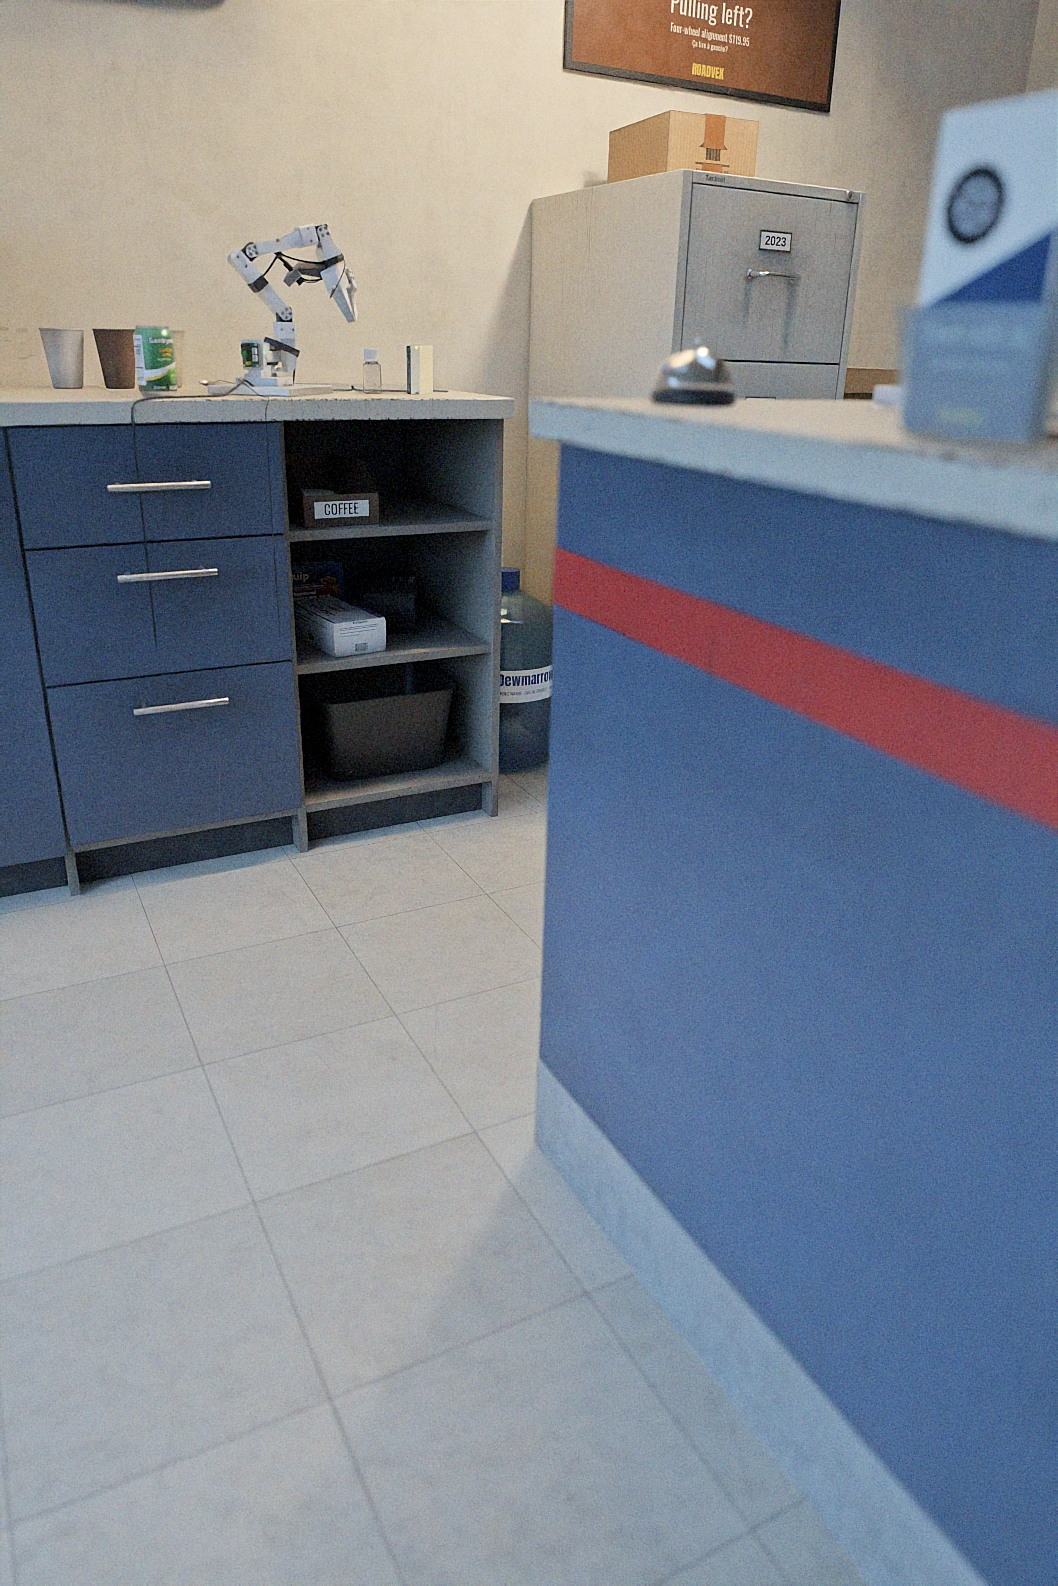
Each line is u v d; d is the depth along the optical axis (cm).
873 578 74.3
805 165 279.9
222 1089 152.5
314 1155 140.8
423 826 236.7
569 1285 122.4
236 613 196.8
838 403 118.3
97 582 183.5
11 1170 136.1
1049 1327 70.5
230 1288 120.4
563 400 104.7
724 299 212.9
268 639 201.4
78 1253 124.1
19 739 186.6
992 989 70.7
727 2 252.7
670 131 220.9
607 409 95.4
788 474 75.9
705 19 251.7
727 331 215.8
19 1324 114.7
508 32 233.6
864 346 310.0
